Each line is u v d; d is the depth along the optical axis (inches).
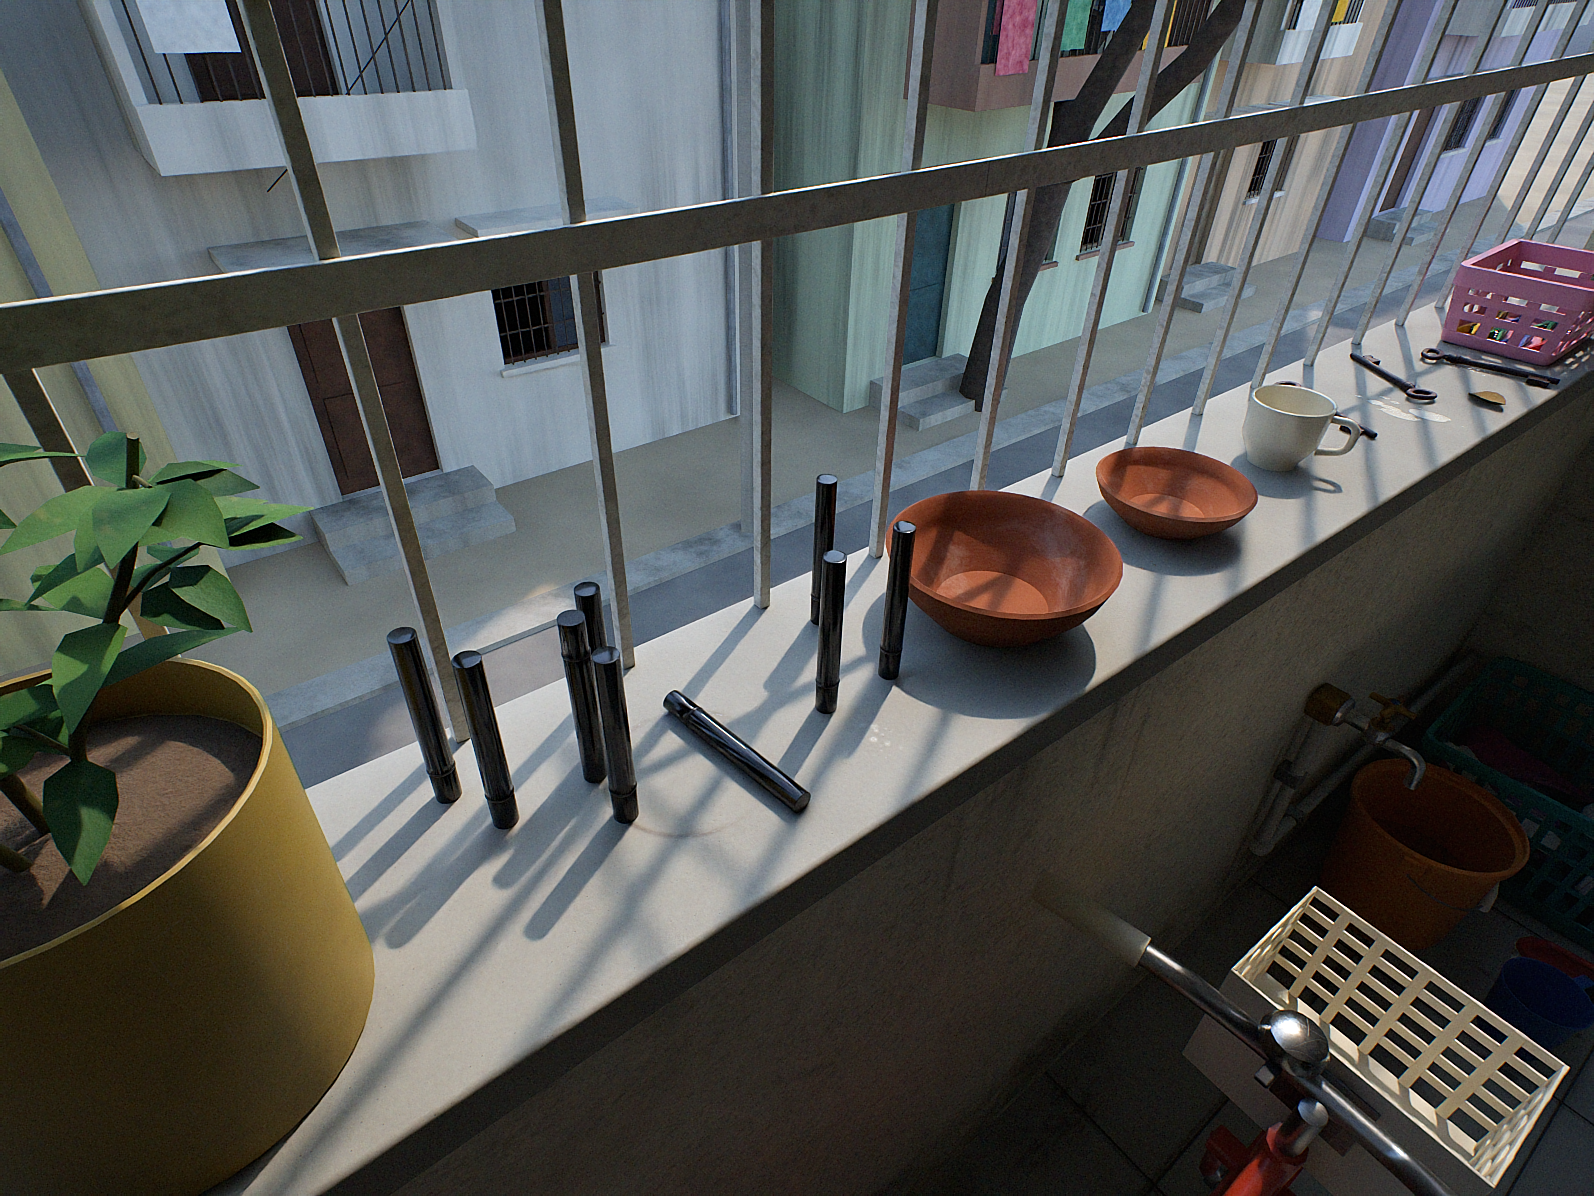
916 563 28.84
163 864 13.95
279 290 16.03
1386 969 35.88
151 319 15.12
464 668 18.44
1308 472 36.75
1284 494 35.25
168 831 14.43
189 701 16.52
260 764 13.99
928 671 26.31
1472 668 76.64
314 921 15.51
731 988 25.28
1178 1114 54.31
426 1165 16.86
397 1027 17.56
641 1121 25.72
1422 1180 27.33
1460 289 47.21
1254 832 60.90
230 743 15.95
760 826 21.60
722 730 23.31
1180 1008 59.59
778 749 23.66
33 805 14.05
